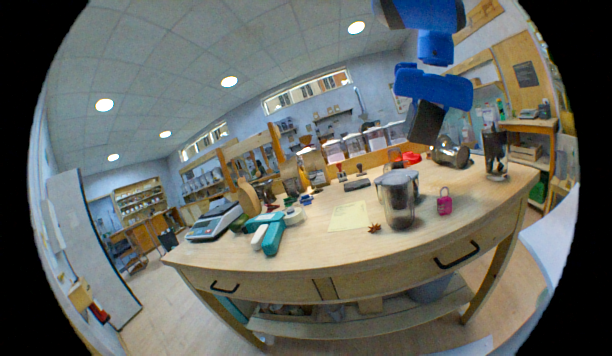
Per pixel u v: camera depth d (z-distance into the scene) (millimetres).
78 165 947
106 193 2053
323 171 735
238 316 778
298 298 324
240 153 1015
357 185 558
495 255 224
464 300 314
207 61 1498
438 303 396
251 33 1342
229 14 928
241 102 3277
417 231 228
